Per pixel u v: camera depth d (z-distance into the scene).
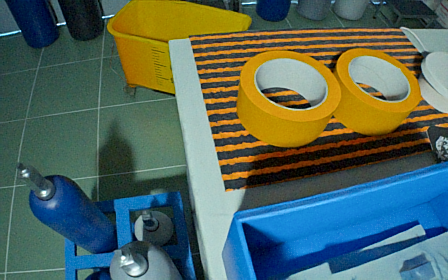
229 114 0.358
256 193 0.306
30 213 1.161
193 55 0.420
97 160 1.326
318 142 0.339
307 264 0.261
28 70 1.654
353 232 0.279
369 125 0.332
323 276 0.233
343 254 0.265
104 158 1.332
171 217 1.076
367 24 2.030
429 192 0.250
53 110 1.482
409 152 0.334
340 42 0.449
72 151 1.346
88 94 1.549
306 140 0.328
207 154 0.331
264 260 0.263
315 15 1.953
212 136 0.341
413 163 0.330
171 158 1.345
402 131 0.352
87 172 1.288
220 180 0.314
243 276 0.166
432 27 1.928
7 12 1.741
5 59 1.714
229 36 0.442
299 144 0.331
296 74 0.360
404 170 0.325
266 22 1.958
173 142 1.394
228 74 0.397
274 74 0.365
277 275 0.254
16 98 1.525
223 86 0.384
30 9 1.523
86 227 0.620
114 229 0.802
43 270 1.032
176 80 0.394
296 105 0.370
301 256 0.265
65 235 0.609
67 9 1.587
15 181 1.243
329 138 0.343
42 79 1.611
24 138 1.377
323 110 0.302
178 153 1.361
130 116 1.472
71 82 1.598
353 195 0.174
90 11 1.655
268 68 0.351
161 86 1.360
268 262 0.262
